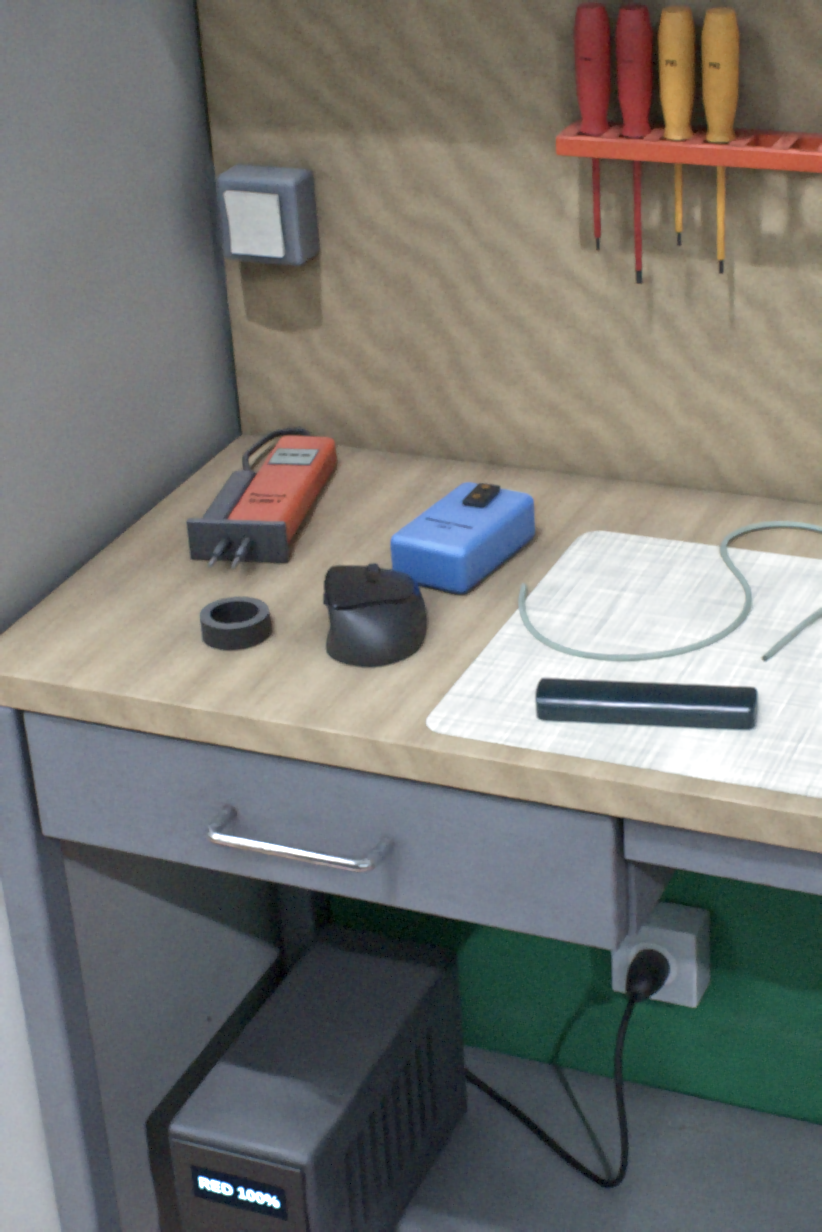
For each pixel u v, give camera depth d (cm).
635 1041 234.4
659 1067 234.7
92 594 191.0
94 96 189.6
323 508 202.9
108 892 209.4
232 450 215.1
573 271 197.2
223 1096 206.2
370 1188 211.2
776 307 191.2
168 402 207.2
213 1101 205.7
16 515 187.5
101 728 179.2
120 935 212.5
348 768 171.5
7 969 200.7
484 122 194.4
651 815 161.3
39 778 184.3
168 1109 225.9
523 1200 221.4
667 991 223.5
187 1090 229.0
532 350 202.1
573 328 199.6
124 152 194.9
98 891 207.8
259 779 175.0
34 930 191.5
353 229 204.0
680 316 195.1
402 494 204.4
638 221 189.4
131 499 203.7
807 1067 227.1
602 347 199.3
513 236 198.0
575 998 235.1
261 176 201.5
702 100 185.9
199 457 213.8
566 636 179.5
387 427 211.7
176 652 181.4
